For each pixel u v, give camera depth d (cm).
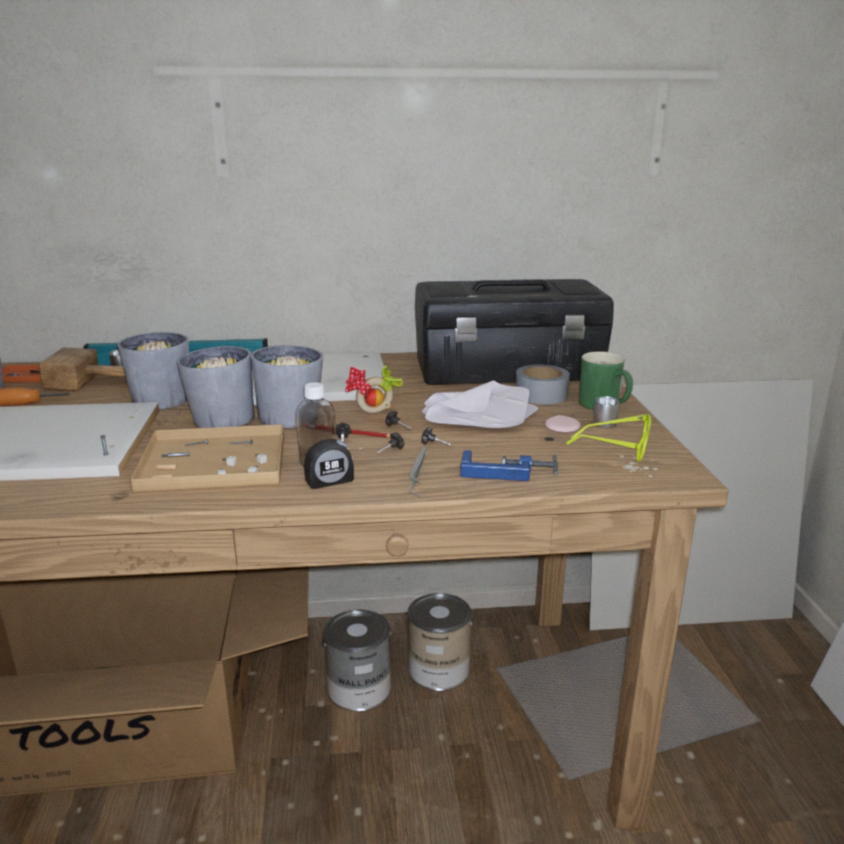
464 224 171.7
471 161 166.5
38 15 148.1
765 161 172.7
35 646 182.0
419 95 160.3
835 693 175.5
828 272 184.6
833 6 161.3
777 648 196.9
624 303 182.7
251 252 169.6
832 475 197.2
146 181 161.7
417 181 167.1
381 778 158.3
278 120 159.6
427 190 168.0
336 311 176.7
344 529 115.6
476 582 210.3
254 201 165.4
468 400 141.0
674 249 178.7
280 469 119.5
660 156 170.0
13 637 180.3
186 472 119.2
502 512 113.0
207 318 174.4
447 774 159.3
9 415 137.2
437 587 209.7
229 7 150.7
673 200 174.1
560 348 157.3
